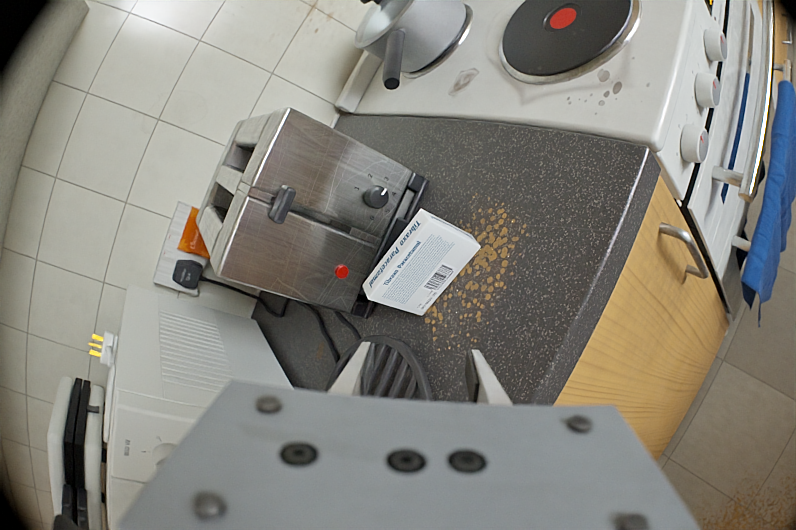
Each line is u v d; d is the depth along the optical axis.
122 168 0.547
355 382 0.146
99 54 0.442
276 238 0.375
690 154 0.308
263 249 0.371
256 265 0.372
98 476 0.375
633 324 0.362
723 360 0.848
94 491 0.371
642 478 0.068
